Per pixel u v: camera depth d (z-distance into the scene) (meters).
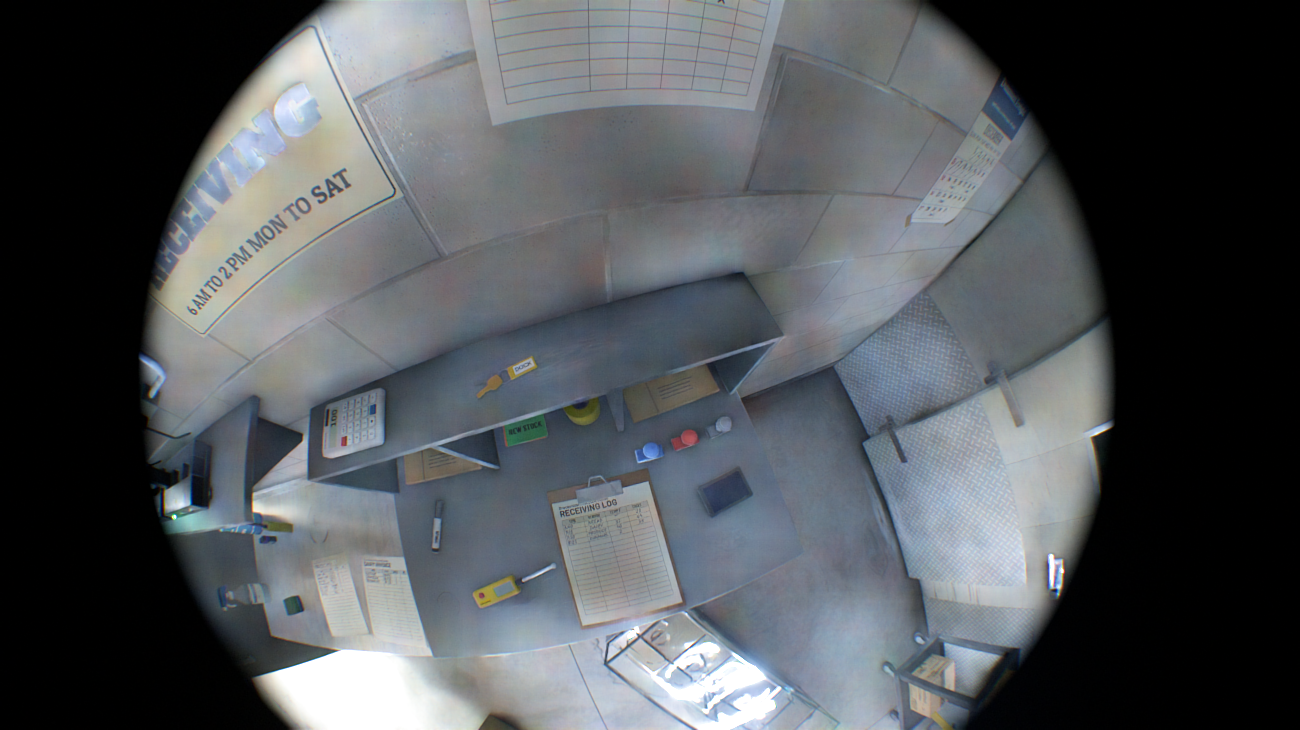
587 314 0.470
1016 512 0.557
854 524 1.407
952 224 0.545
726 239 0.438
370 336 0.353
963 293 0.806
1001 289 0.613
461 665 1.085
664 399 0.690
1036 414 0.493
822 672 1.038
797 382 1.785
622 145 0.256
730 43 0.164
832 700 0.933
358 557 0.614
